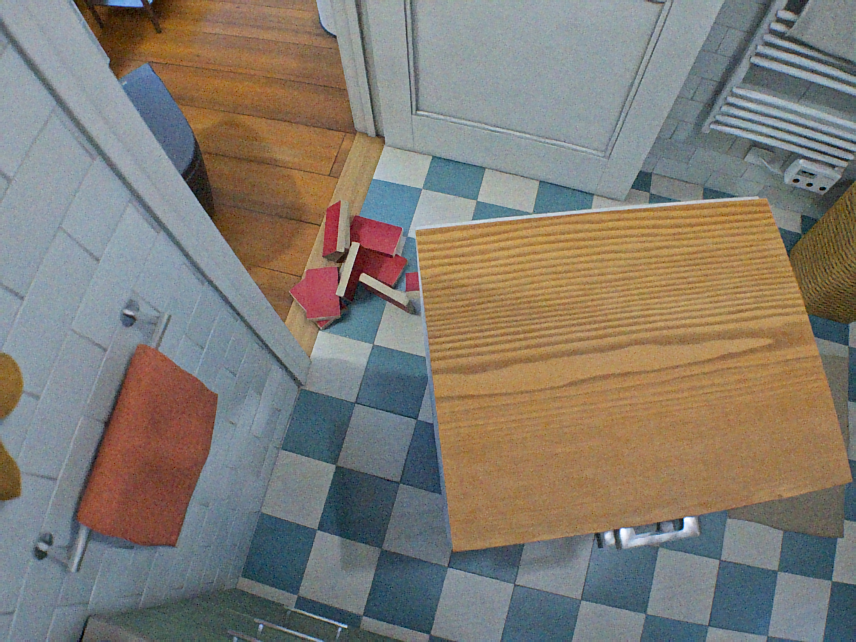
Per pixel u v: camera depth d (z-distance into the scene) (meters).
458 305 1.113
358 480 1.770
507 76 1.686
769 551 1.653
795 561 1.637
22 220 0.611
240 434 1.457
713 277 1.121
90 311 0.777
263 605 1.456
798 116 1.556
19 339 0.649
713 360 1.063
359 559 1.690
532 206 2.076
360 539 1.710
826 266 1.694
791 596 1.602
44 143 0.613
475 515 0.982
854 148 1.573
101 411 0.853
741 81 1.594
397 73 1.782
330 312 1.901
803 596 1.599
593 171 1.959
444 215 2.071
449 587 1.657
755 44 1.387
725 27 1.443
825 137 1.583
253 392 1.483
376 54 1.726
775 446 1.003
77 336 0.761
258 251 2.042
